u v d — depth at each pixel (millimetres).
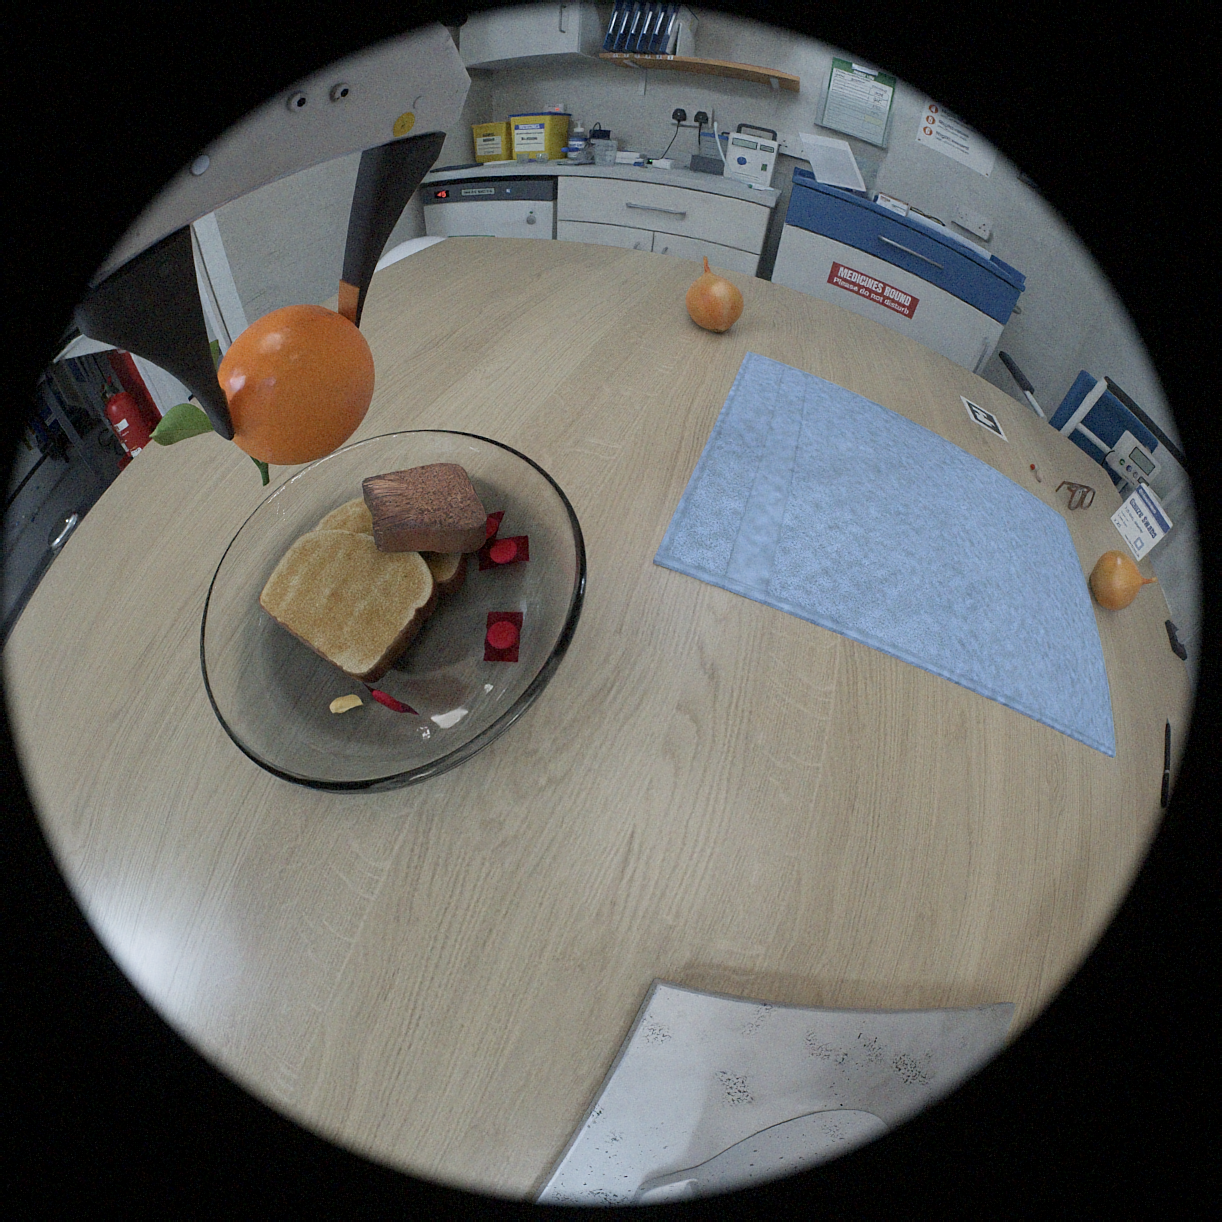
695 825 230
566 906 203
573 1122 129
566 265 665
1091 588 351
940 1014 139
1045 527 391
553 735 254
